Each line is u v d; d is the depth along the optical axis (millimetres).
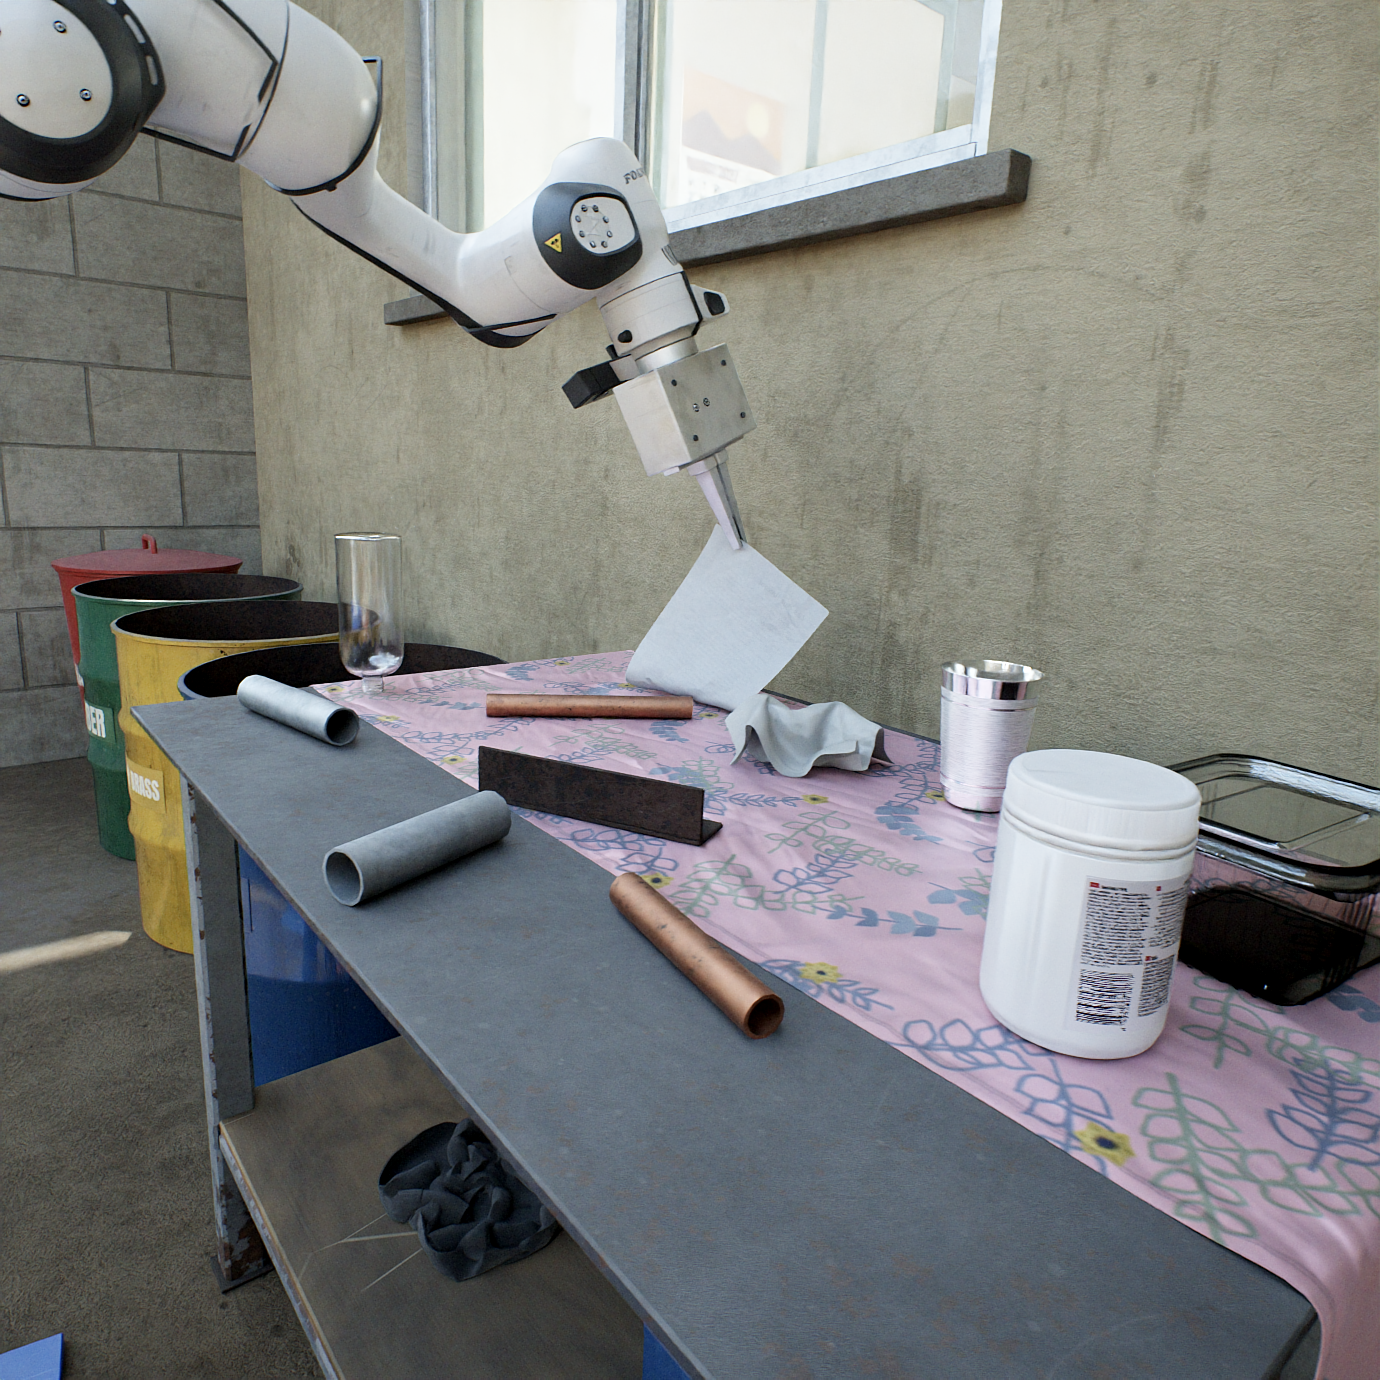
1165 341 778
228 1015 946
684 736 884
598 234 803
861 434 1032
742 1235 316
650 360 903
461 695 998
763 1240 314
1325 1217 331
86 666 1952
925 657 998
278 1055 1251
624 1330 750
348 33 1948
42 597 2501
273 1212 851
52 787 2406
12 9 492
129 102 542
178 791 1579
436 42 1763
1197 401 764
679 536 1293
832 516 1077
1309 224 692
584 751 826
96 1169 1158
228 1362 922
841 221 978
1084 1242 319
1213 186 738
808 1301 292
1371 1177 351
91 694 1962
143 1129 1228
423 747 818
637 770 782
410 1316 754
